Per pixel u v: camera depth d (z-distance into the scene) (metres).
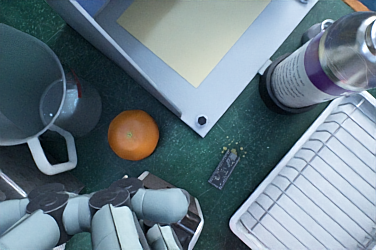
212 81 0.355
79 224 0.111
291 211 0.349
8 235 0.091
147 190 0.119
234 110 0.359
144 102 0.358
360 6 0.371
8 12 0.364
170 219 0.113
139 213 0.117
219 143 0.356
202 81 0.355
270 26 0.361
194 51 0.357
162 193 0.116
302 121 0.360
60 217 0.109
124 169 0.352
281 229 0.347
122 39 0.357
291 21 0.362
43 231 0.100
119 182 0.127
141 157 0.319
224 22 0.360
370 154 0.355
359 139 0.356
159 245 0.136
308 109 0.330
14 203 0.115
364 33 0.189
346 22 0.204
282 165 0.339
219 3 0.362
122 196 0.113
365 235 0.348
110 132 0.312
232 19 0.360
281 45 0.366
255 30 0.361
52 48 0.361
